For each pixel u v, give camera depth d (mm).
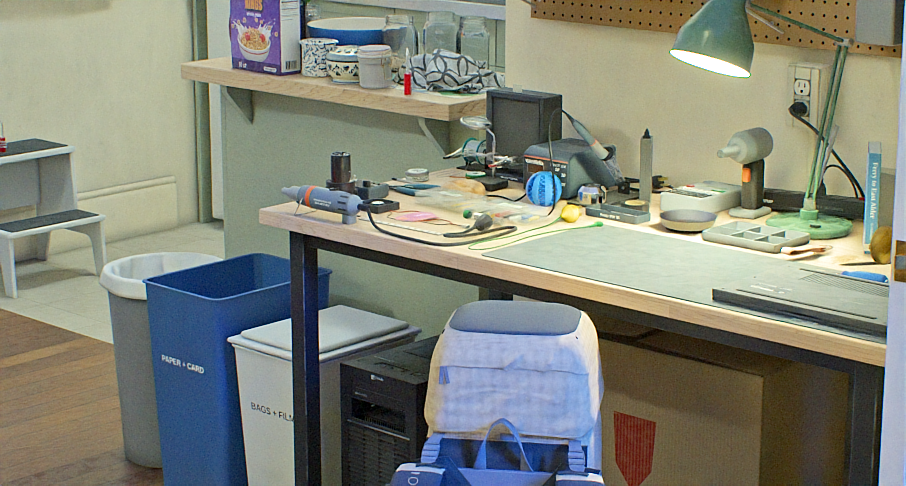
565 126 4089
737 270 3224
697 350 3513
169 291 4219
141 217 6866
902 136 2516
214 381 4177
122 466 4563
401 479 2920
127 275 4619
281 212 3661
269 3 4455
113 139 6740
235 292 4490
